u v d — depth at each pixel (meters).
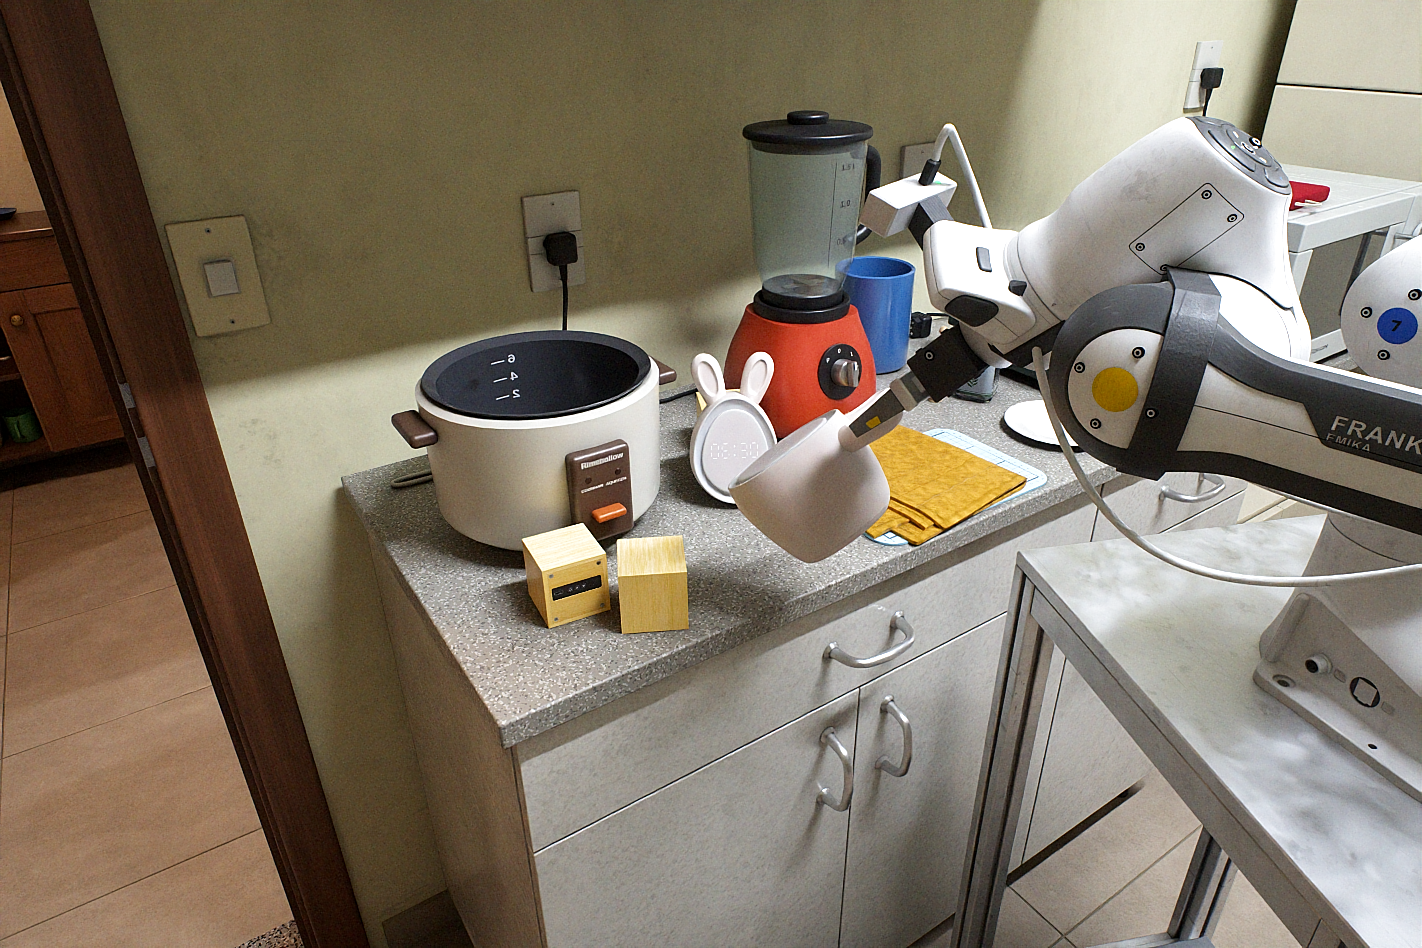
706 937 1.049
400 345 1.105
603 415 0.865
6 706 2.003
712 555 0.948
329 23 0.934
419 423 0.891
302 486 1.104
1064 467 1.109
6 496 2.844
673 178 1.224
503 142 1.079
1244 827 0.658
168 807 1.748
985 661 1.163
